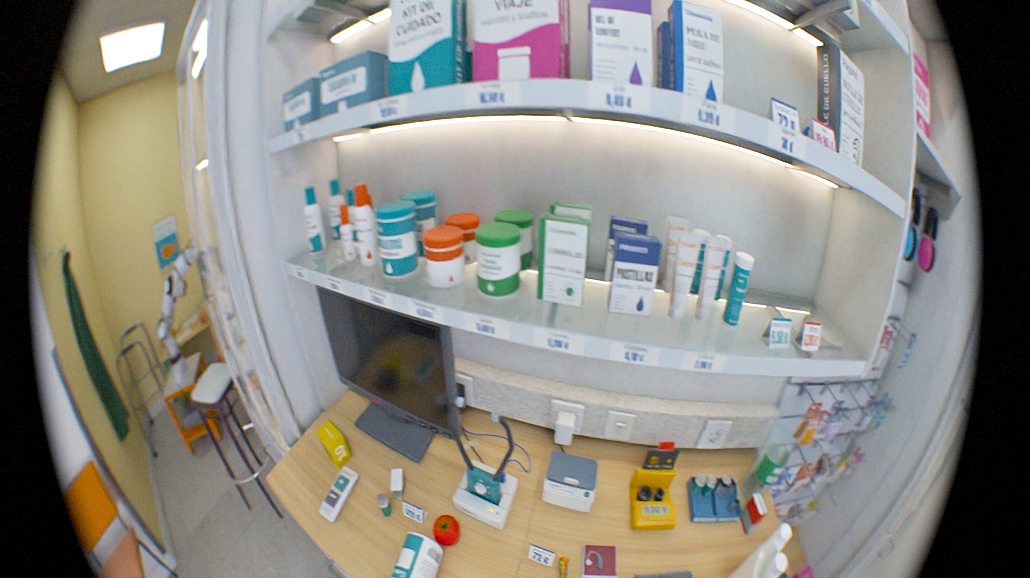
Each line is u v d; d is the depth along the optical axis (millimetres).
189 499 699
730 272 459
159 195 1097
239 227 452
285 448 686
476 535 483
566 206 465
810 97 279
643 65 288
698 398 559
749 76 338
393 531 467
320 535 410
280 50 440
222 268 464
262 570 692
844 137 169
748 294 440
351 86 394
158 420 945
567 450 663
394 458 627
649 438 588
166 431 936
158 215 1110
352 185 710
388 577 380
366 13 507
